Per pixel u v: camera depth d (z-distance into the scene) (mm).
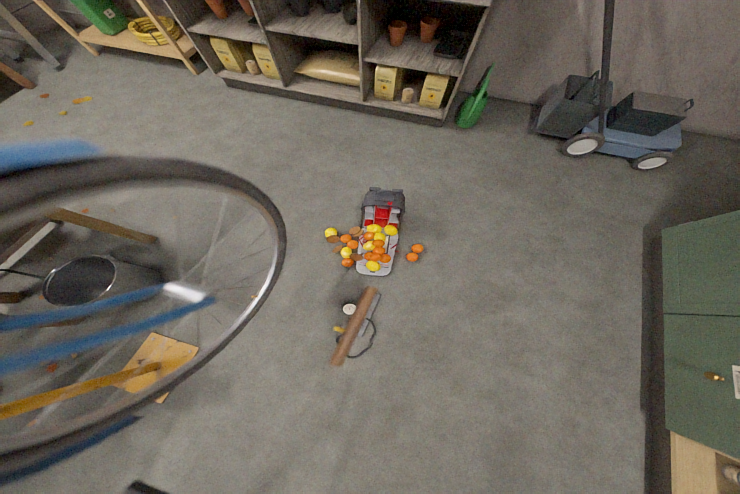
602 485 833
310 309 1075
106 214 1276
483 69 1480
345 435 892
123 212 1280
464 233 1222
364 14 1037
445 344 1015
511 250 1184
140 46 1651
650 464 855
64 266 913
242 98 1637
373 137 1489
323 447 878
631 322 1047
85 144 232
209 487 835
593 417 911
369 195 948
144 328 339
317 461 862
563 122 1305
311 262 1163
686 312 894
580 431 894
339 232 1227
